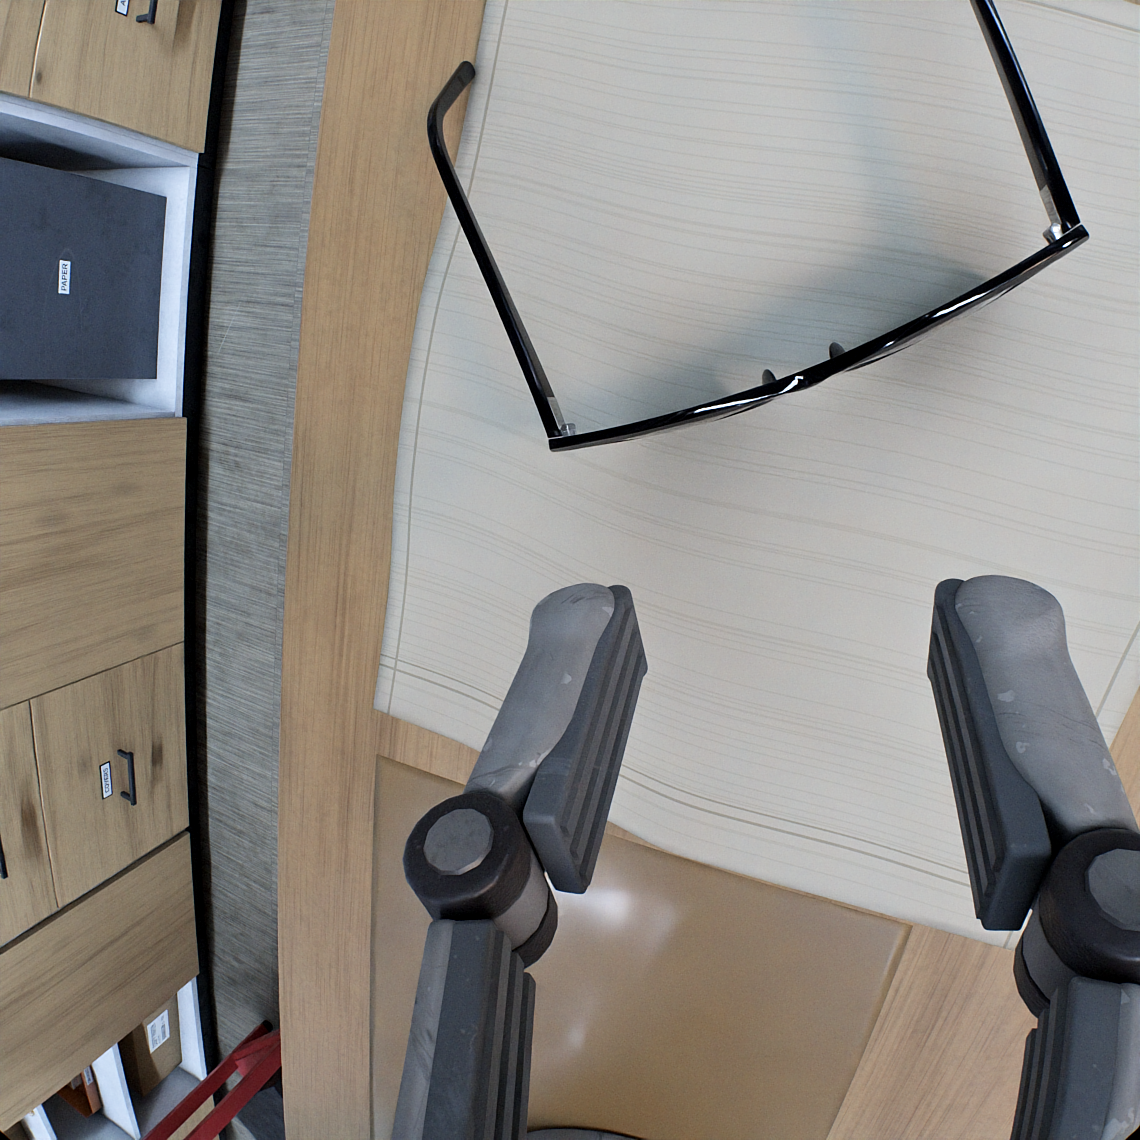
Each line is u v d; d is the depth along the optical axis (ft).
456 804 0.228
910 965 0.764
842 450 0.695
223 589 5.104
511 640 0.872
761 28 0.644
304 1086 1.223
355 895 1.059
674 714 0.810
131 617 4.447
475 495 0.852
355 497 0.921
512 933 0.217
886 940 0.769
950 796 0.715
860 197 0.644
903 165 0.626
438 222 0.809
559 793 0.227
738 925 0.833
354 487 0.919
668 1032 0.899
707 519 0.755
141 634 4.551
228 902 5.811
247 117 4.317
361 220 0.845
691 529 0.763
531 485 0.823
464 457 0.848
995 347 0.627
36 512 3.677
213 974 6.141
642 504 0.778
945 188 0.615
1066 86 0.561
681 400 0.743
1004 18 0.566
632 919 0.885
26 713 3.837
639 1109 0.943
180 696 4.990
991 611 0.240
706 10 0.658
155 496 4.432
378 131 0.816
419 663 0.929
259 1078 4.641
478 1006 0.176
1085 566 0.630
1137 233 0.565
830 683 0.736
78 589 4.032
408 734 0.961
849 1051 0.810
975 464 0.652
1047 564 0.642
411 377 0.855
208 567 5.121
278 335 4.517
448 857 0.210
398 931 1.040
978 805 0.202
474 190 0.782
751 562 0.743
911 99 0.613
